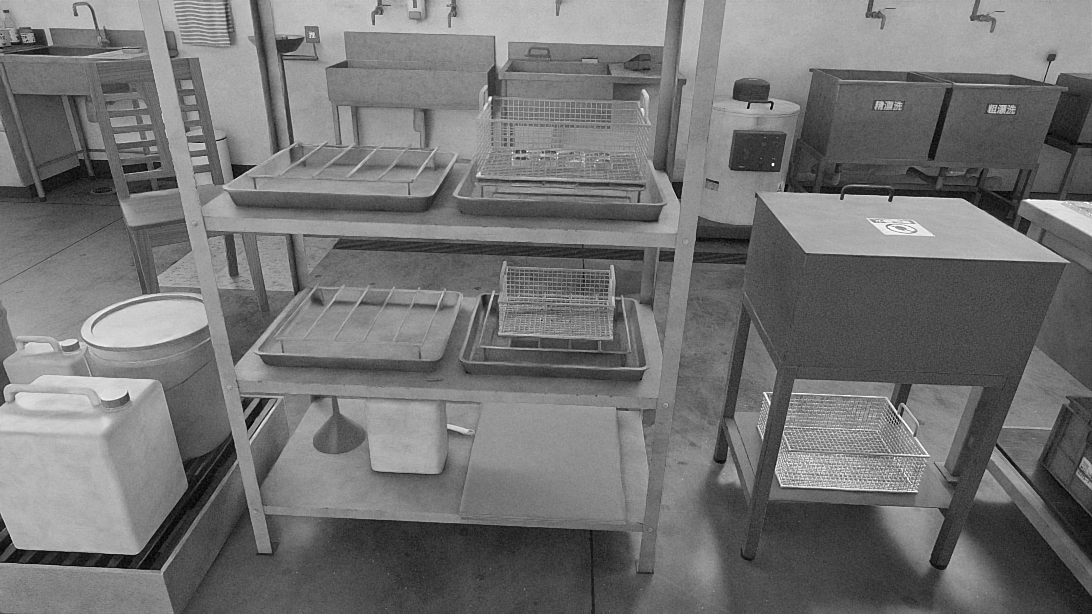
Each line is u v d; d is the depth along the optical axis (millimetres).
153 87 2799
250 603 1616
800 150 4254
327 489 1739
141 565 1531
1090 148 3735
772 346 1599
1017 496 1795
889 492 1757
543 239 1346
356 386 1516
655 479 1594
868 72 4056
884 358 1497
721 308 3098
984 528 1896
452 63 4213
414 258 3538
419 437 1738
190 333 1708
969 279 1408
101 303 2994
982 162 3813
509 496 1708
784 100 3883
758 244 1746
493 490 1727
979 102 3672
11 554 1543
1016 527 1902
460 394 1515
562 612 1615
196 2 4081
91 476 1438
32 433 1406
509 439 1915
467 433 1927
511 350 1661
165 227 2625
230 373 1510
